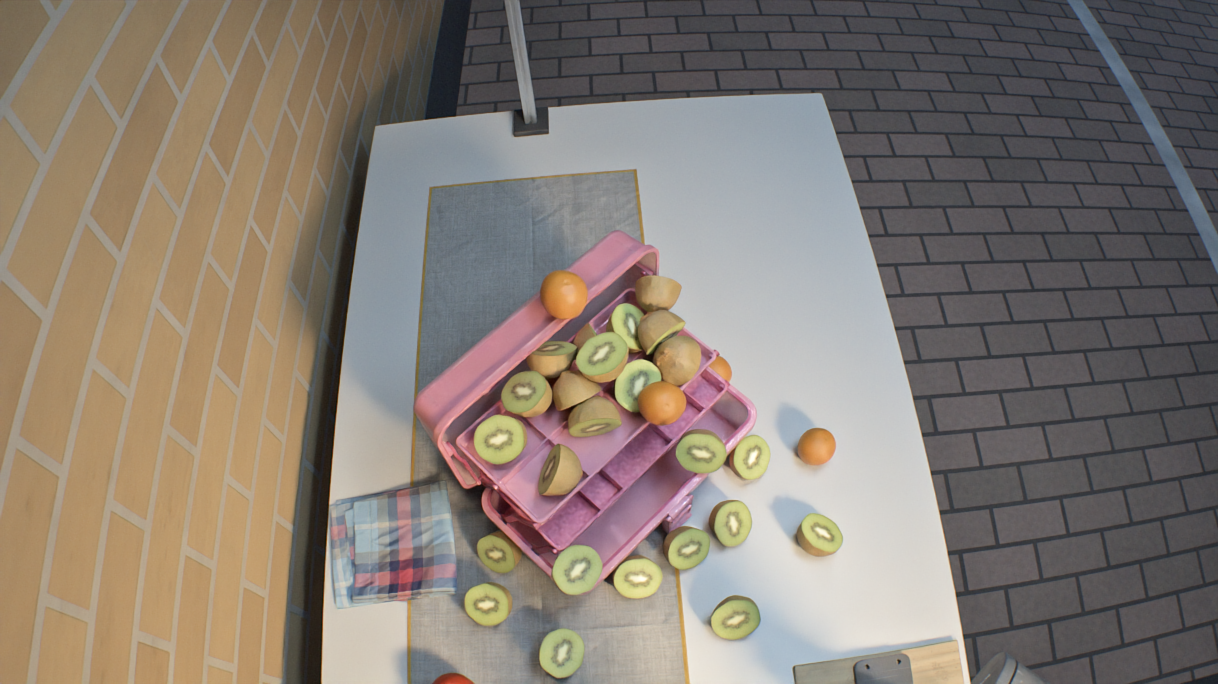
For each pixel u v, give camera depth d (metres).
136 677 0.641
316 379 1.224
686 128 1.346
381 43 1.622
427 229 1.256
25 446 0.529
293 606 1.051
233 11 0.918
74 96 0.596
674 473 1.036
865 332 1.134
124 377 0.691
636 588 0.941
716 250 1.215
